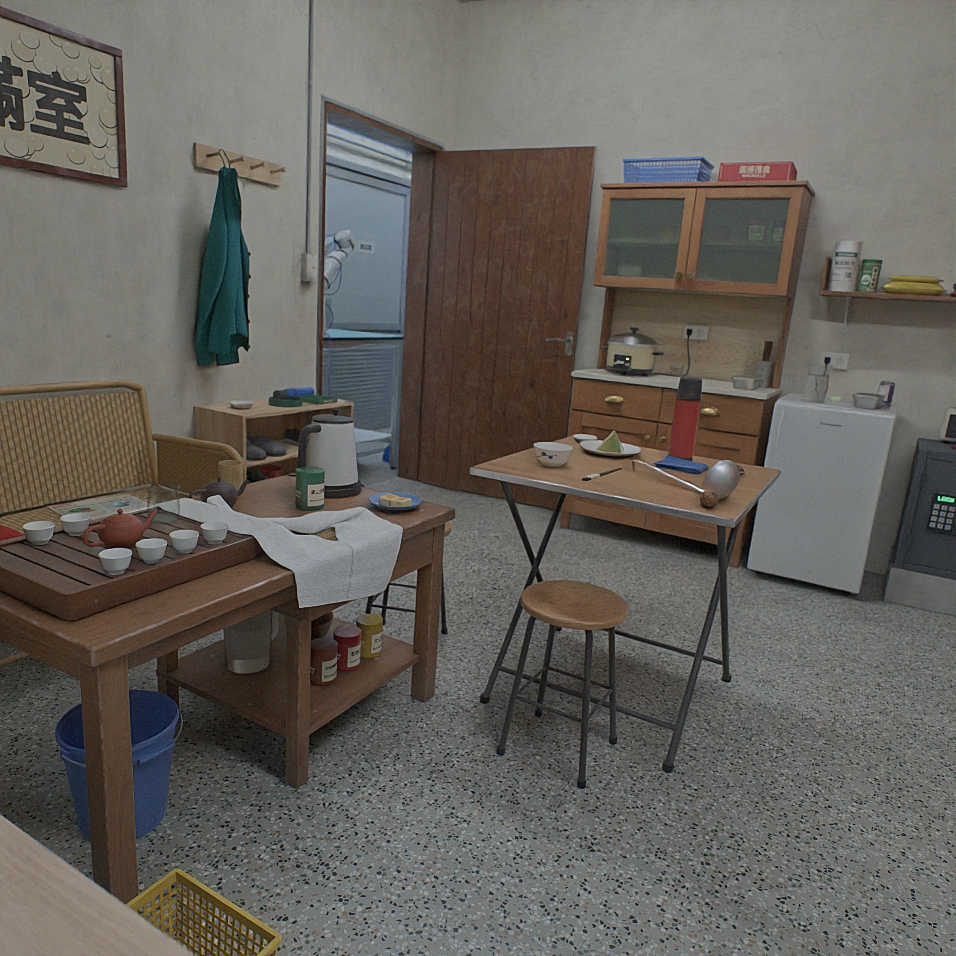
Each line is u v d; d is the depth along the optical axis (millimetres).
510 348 4262
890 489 3547
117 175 2628
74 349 2617
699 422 3508
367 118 3715
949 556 3116
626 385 3658
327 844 1594
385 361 6446
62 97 2418
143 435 2813
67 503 2532
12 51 2267
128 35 2582
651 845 1661
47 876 690
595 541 3812
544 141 4120
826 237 3500
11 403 2403
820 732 2173
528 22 4049
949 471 3063
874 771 2000
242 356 3289
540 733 2065
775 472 2246
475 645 2564
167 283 2893
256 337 3340
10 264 2382
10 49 2262
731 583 3348
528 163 4013
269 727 1771
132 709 1684
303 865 1531
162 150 2773
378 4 3636
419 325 4576
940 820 1818
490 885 1514
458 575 3205
